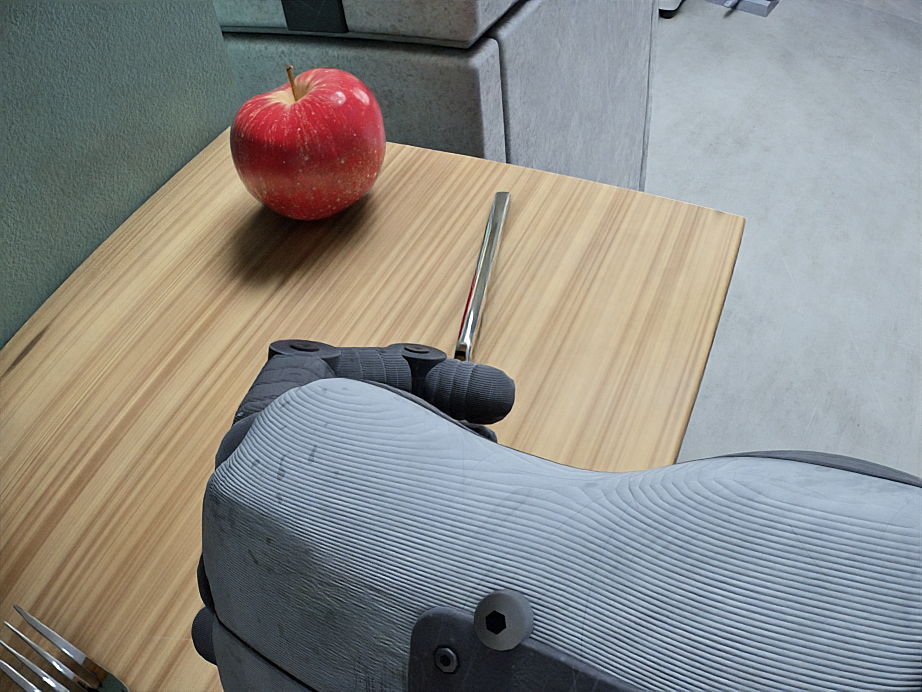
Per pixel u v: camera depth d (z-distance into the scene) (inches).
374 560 3.02
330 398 3.59
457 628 2.76
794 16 89.45
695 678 2.25
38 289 13.60
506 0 19.77
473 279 12.08
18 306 13.21
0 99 11.26
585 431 10.36
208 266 13.78
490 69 20.19
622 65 34.44
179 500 10.25
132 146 14.88
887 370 48.24
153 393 11.71
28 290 13.36
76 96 12.98
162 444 10.97
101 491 10.47
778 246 57.92
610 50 31.63
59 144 13.00
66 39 12.19
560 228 13.38
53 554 9.77
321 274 13.22
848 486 2.52
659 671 2.33
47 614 9.10
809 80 76.62
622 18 32.15
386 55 20.30
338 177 12.74
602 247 12.92
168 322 12.84
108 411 11.55
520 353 11.46
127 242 14.71
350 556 3.08
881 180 63.04
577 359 11.26
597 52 29.76
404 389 6.02
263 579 3.44
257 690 3.73
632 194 13.88
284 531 3.28
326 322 12.37
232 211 14.92
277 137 12.19
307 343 5.79
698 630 2.32
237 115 12.82
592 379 10.97
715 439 46.31
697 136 69.72
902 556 2.16
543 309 12.04
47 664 8.58
